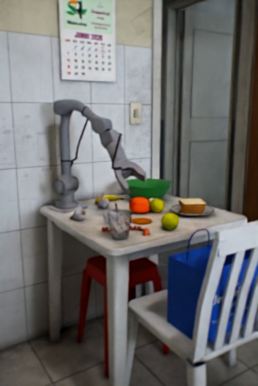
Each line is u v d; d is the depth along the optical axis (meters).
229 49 3.667
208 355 1.071
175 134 3.548
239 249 0.954
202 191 3.818
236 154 2.659
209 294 0.984
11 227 1.716
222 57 3.639
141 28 1.910
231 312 1.169
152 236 1.297
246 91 2.513
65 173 1.649
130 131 1.982
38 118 1.697
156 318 1.261
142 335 1.900
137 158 2.037
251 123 2.469
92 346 1.811
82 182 1.877
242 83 2.543
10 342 1.813
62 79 1.727
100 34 1.777
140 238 1.276
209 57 3.555
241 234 0.947
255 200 2.512
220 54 3.619
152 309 1.320
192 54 3.445
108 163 1.942
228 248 0.937
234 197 2.721
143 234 1.308
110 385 1.327
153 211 1.602
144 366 1.665
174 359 1.712
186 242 1.405
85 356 1.736
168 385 1.547
